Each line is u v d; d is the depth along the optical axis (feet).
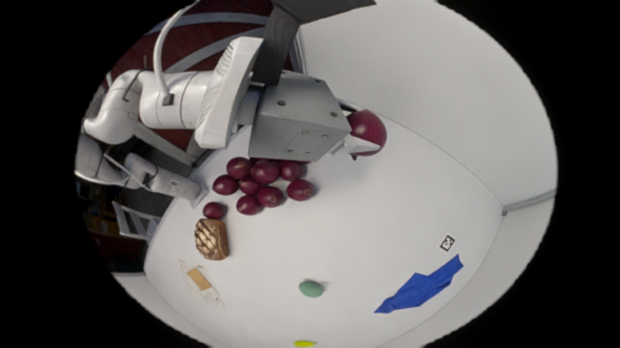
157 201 4.325
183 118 0.274
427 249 1.111
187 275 1.060
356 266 1.145
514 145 0.541
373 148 0.544
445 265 0.953
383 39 0.732
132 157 0.590
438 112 1.168
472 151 1.164
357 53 1.080
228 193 1.215
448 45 0.378
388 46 0.793
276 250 1.271
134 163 0.603
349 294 0.993
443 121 1.214
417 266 1.041
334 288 1.047
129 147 3.815
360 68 1.285
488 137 0.836
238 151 1.778
